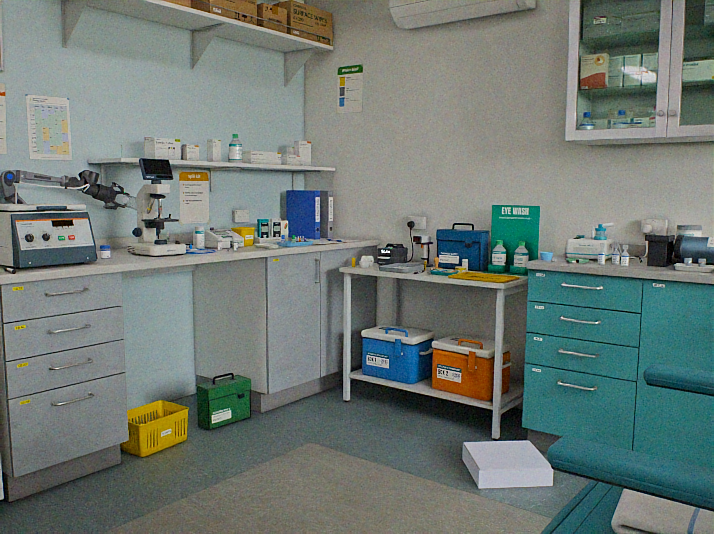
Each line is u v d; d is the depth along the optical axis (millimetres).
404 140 3974
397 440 3181
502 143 3584
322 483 2704
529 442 2947
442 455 3001
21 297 2411
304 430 3306
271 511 2461
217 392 3294
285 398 3696
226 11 3526
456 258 3597
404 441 3169
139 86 3437
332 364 3904
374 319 4209
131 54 3383
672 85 2741
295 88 4366
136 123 3441
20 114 2959
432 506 2510
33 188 3035
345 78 4206
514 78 3507
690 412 2571
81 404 2637
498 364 3131
